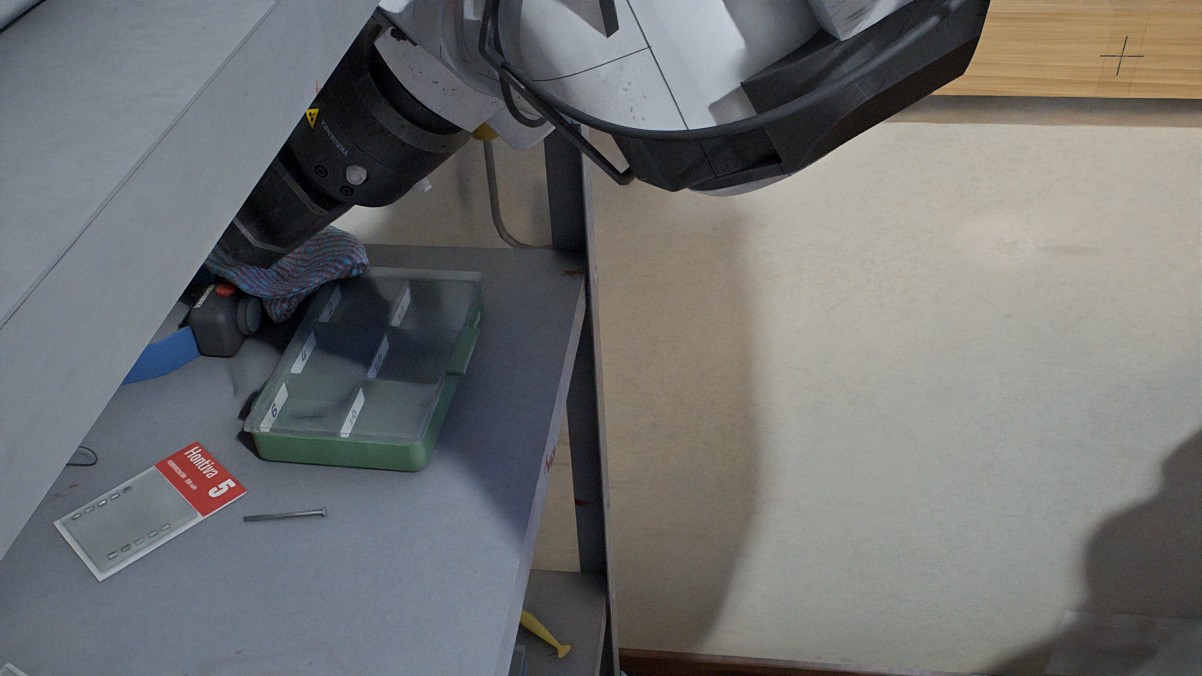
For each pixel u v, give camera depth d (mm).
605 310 1131
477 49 418
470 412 694
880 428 1187
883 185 1005
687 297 1109
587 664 980
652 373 1177
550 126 596
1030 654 1392
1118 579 1289
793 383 1162
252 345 756
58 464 185
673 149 368
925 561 1308
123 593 595
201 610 584
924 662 1427
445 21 494
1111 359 1096
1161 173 966
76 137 214
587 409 930
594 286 831
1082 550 1266
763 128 351
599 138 1009
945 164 985
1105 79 874
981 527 1262
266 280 756
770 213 1037
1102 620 1337
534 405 697
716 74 345
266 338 761
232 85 243
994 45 868
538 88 347
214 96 235
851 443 1206
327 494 645
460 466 658
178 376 734
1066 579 1299
